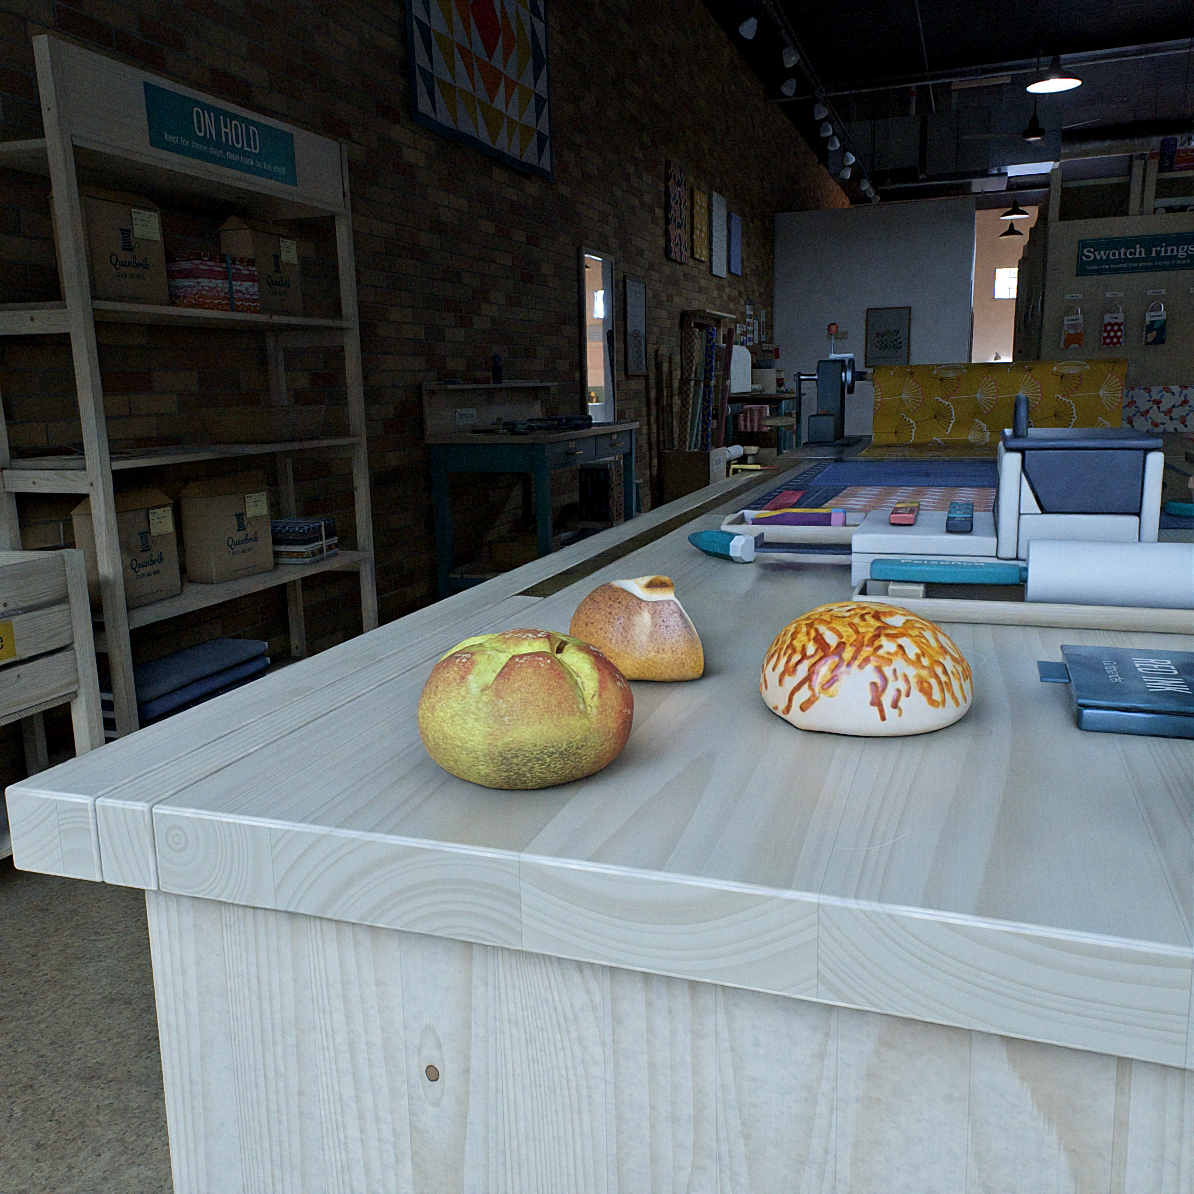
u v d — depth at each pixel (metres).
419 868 0.413
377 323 4.428
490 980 0.445
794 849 0.396
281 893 0.438
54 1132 1.623
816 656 0.519
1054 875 0.372
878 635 0.514
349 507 4.284
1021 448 0.797
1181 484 1.503
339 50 4.101
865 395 12.740
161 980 0.508
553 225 6.197
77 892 2.381
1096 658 0.585
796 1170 0.414
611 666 0.471
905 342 12.470
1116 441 0.775
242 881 0.444
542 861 0.394
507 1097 0.454
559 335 6.357
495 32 5.277
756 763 0.484
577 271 6.596
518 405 5.739
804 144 14.534
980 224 21.471
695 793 0.451
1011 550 0.811
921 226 12.197
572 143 6.427
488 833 0.416
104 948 2.141
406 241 4.625
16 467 2.704
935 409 2.551
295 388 3.914
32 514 2.852
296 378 3.917
